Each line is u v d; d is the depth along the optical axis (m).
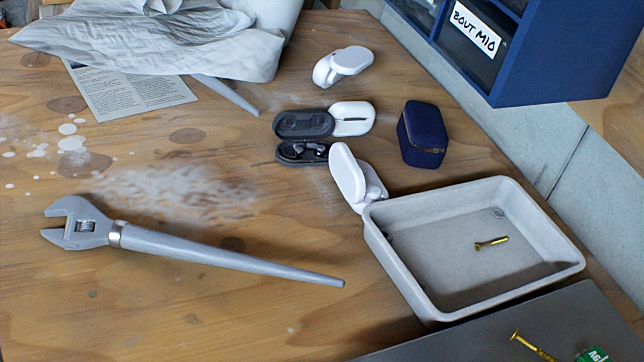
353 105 0.723
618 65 0.601
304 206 0.646
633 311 0.630
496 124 0.823
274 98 0.779
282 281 0.566
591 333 0.538
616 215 0.665
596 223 0.693
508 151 0.810
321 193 0.667
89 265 0.530
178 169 0.645
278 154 0.683
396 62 0.917
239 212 0.620
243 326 0.520
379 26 0.996
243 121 0.731
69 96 0.698
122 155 0.644
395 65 0.909
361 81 0.854
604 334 0.540
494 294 0.605
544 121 0.745
